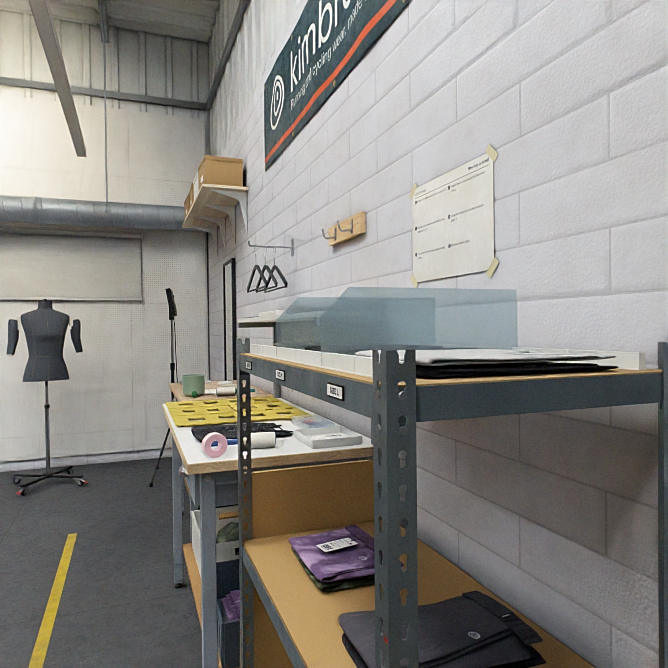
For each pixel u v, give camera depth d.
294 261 2.607
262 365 1.156
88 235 5.060
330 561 1.224
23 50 4.981
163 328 5.354
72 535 3.365
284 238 2.779
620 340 0.876
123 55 5.283
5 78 4.889
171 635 2.254
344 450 1.649
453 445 1.340
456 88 1.305
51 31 2.596
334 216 2.089
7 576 2.814
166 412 2.422
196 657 2.101
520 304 1.100
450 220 1.330
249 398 1.442
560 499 1.004
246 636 1.445
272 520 1.480
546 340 1.032
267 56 3.292
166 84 5.417
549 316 1.023
